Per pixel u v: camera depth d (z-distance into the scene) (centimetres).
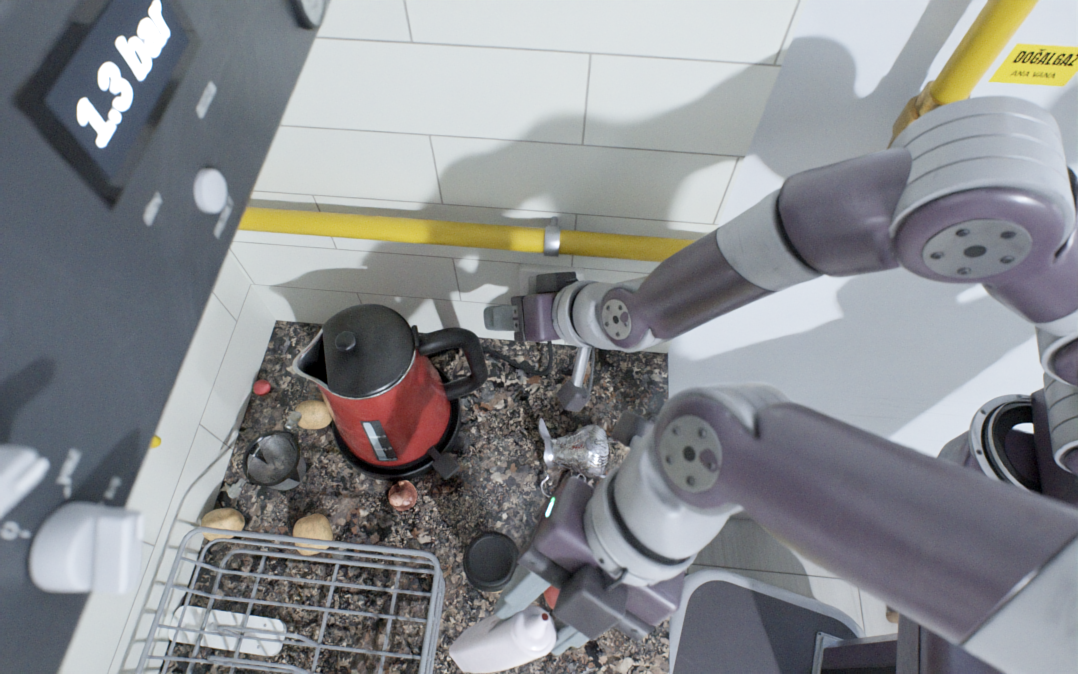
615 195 65.3
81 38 18.4
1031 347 84.0
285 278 86.3
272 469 86.0
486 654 47.0
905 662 57.2
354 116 59.3
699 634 136.0
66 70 17.9
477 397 90.9
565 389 65.3
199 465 79.3
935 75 50.3
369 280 84.6
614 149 59.8
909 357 89.5
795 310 82.0
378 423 72.7
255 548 81.0
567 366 93.2
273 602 75.7
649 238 66.6
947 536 22.5
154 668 73.3
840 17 46.9
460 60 52.7
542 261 76.9
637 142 58.7
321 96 57.6
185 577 78.2
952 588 22.1
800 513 26.5
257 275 86.3
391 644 75.6
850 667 118.4
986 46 42.3
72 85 18.1
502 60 52.3
